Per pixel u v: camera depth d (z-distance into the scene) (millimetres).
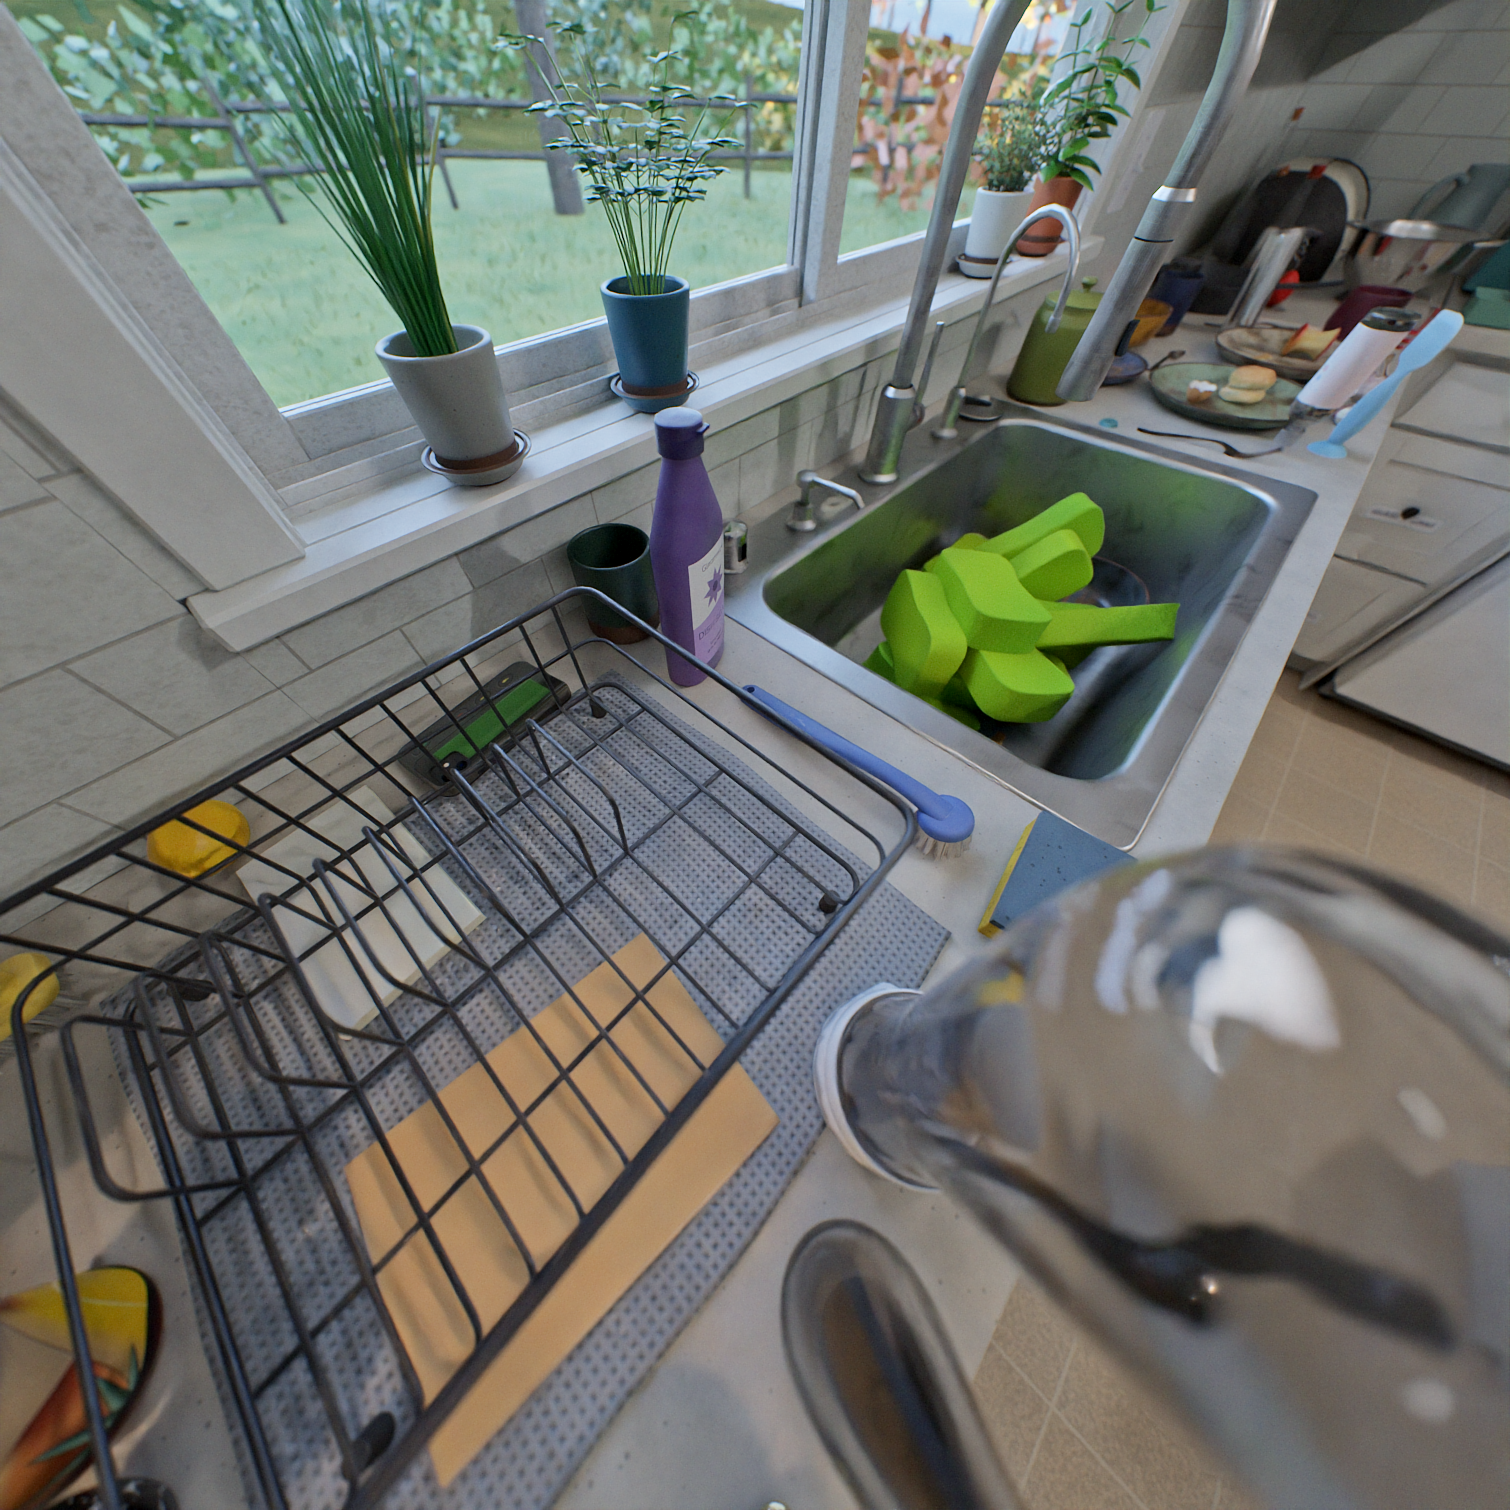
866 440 789
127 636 307
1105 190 861
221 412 338
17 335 220
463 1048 310
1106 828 394
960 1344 239
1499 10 1135
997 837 393
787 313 594
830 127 509
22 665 283
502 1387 227
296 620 338
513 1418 225
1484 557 1293
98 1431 177
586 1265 250
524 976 333
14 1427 184
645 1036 308
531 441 444
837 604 764
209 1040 313
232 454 300
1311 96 1342
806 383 565
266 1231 245
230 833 364
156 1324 233
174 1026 317
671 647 339
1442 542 1316
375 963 246
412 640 441
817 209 560
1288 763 1522
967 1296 248
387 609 410
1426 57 1217
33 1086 238
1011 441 858
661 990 323
